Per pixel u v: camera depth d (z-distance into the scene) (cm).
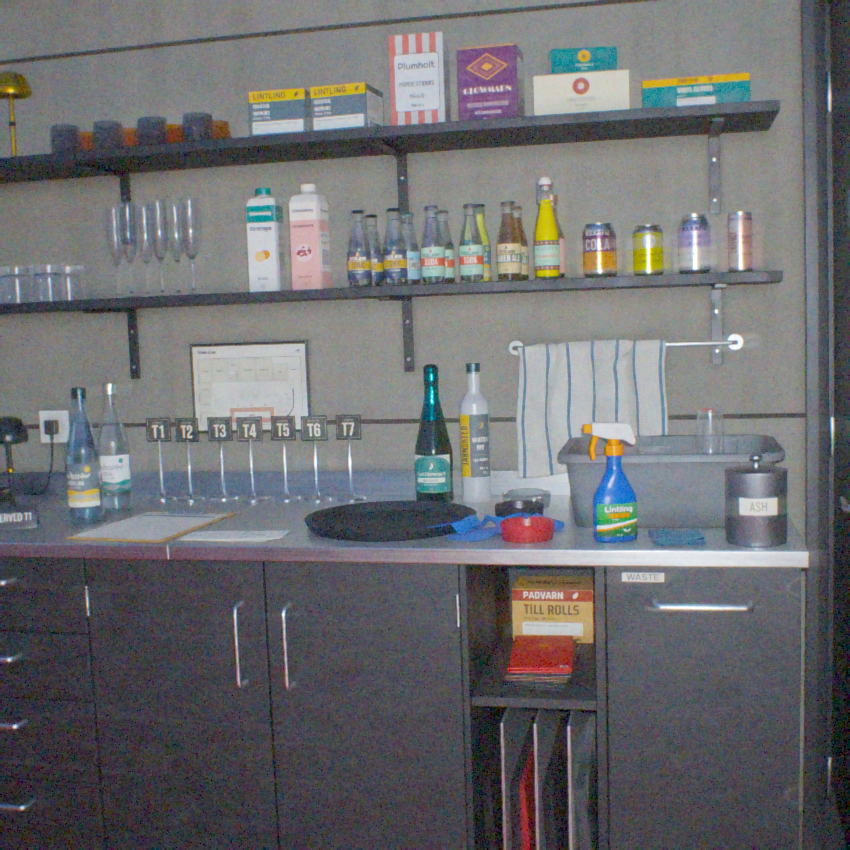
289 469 279.1
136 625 225.9
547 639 236.5
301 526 235.6
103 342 286.6
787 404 251.6
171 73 275.3
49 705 232.3
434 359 268.2
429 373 257.8
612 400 251.6
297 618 218.1
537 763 215.8
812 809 258.0
